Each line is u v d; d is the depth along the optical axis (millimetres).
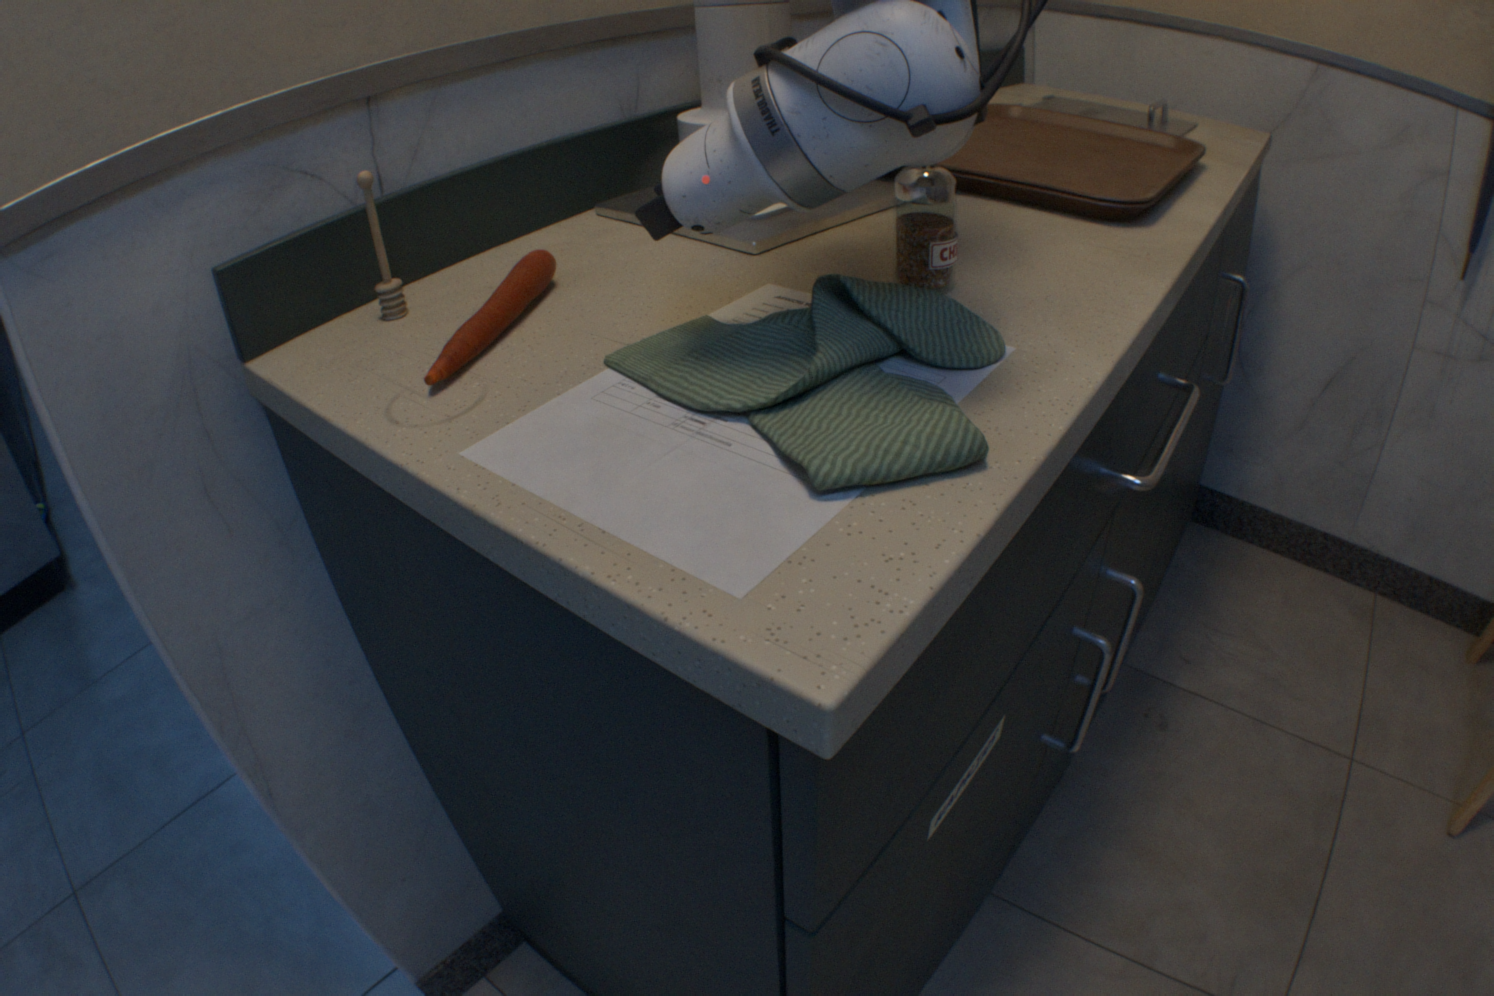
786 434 381
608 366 470
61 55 355
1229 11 1169
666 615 301
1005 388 421
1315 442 1465
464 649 498
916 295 474
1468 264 1028
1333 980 831
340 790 753
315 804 731
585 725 425
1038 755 811
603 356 481
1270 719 1269
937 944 803
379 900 836
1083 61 1429
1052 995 941
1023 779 787
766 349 446
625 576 320
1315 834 1052
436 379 455
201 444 549
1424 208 1081
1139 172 787
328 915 1099
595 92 733
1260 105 1228
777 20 603
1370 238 1194
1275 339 1437
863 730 328
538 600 384
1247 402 1545
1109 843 1133
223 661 612
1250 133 1125
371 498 482
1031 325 484
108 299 452
